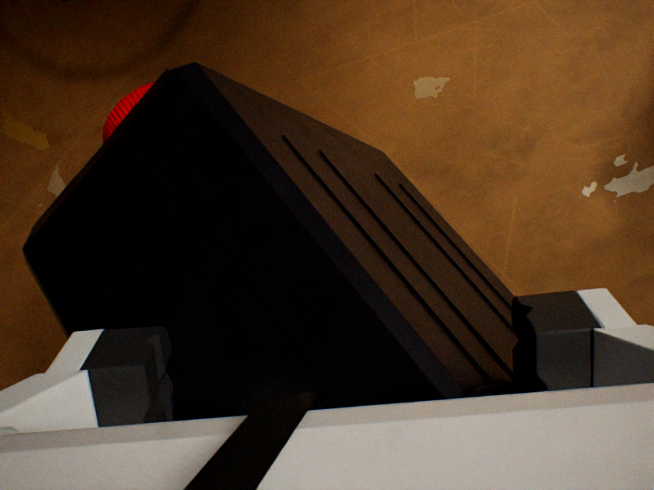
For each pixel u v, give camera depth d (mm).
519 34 212
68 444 86
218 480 68
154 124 149
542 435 81
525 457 77
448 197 222
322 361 128
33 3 242
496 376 138
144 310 145
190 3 231
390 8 219
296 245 133
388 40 220
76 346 131
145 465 81
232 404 135
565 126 212
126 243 149
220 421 89
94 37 239
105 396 125
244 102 154
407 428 84
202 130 144
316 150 166
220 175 141
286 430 80
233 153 141
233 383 136
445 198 222
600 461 76
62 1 240
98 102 241
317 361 129
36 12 242
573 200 214
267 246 136
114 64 239
